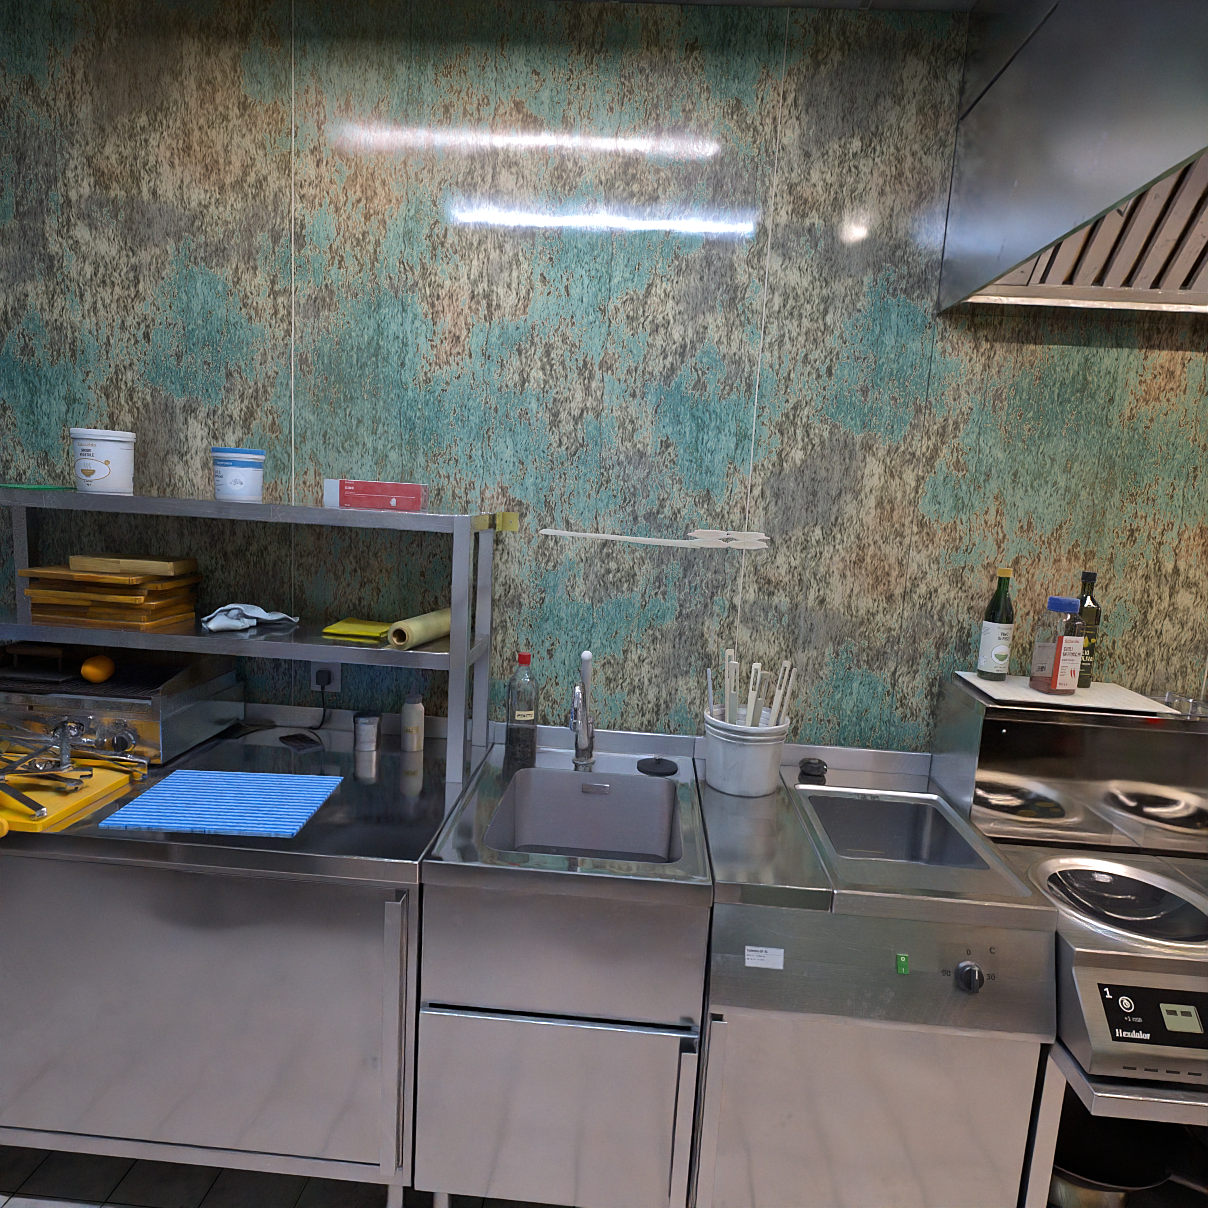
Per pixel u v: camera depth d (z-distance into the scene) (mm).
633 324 1975
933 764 2043
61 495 1789
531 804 1980
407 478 2062
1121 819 1783
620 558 2059
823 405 1976
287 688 2162
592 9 1879
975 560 2008
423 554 2088
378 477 2066
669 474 2022
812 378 1968
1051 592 2008
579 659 2104
